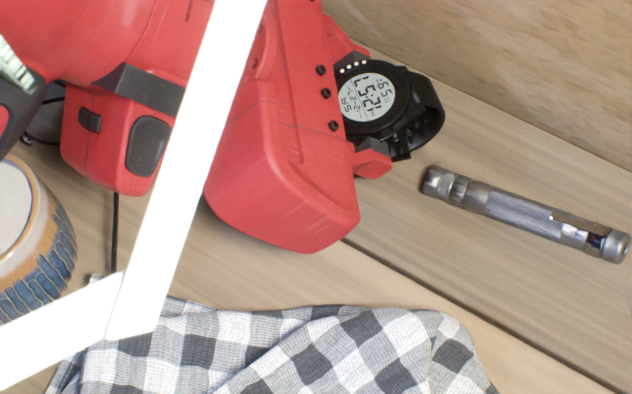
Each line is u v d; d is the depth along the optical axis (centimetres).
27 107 75.1
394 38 97.1
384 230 91.0
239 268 91.9
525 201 87.9
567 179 90.0
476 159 92.0
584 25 81.6
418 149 93.3
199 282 92.0
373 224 91.4
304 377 83.0
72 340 29.1
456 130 93.4
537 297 86.7
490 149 92.2
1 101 73.8
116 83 75.3
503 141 92.3
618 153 90.9
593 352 84.3
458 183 89.4
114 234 90.9
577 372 84.0
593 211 88.6
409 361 81.1
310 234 81.1
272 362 82.9
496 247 88.8
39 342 28.2
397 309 82.7
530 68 89.2
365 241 90.9
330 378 83.0
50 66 75.3
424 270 89.1
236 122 79.9
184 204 29.5
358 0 95.9
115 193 92.3
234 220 80.1
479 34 89.7
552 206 89.3
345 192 81.9
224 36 28.1
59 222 90.5
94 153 79.4
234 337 86.5
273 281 90.9
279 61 83.8
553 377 84.1
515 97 93.3
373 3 95.0
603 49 82.3
